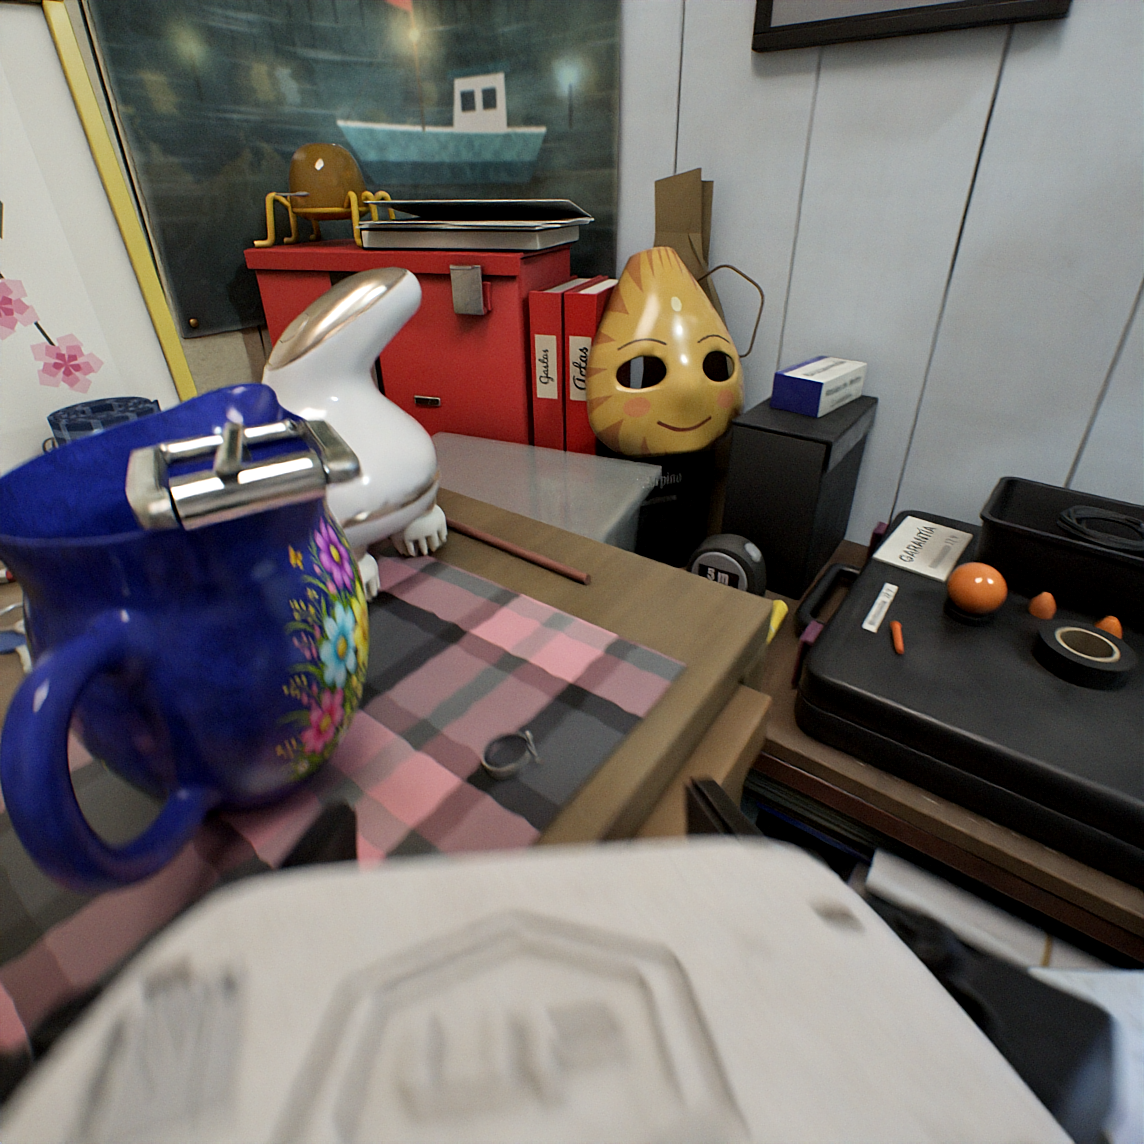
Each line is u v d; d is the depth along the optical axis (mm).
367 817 222
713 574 575
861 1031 60
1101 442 556
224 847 211
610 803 228
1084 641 441
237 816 221
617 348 608
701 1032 61
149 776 186
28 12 403
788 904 82
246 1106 53
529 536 405
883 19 518
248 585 176
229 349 778
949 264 572
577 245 785
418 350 697
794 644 547
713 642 310
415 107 817
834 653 446
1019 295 551
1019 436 592
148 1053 60
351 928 79
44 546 149
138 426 220
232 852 210
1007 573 512
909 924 105
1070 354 546
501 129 783
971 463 625
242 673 178
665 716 266
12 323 422
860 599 505
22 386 431
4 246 414
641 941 74
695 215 653
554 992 67
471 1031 62
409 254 644
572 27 681
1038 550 490
